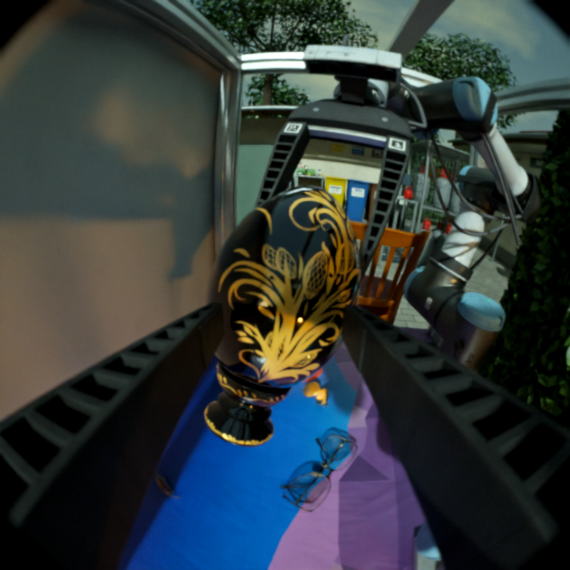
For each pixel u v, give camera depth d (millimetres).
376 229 166
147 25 141
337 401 410
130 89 186
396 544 157
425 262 2932
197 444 306
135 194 267
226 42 280
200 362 78
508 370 910
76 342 191
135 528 145
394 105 262
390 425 52
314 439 337
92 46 96
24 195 103
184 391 62
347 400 412
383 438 334
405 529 177
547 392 529
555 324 616
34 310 130
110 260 249
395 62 136
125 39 129
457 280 373
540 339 655
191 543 154
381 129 188
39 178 117
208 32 226
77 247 194
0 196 75
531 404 585
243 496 239
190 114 343
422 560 112
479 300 315
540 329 709
